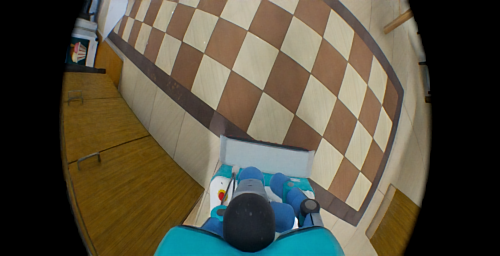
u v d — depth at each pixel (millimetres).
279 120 697
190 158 805
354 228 665
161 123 823
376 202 615
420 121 428
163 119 817
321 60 627
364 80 582
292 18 631
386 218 477
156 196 461
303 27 625
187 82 761
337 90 626
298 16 622
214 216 75
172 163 696
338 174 664
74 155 187
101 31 972
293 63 656
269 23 654
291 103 678
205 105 755
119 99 730
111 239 183
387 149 572
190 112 775
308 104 663
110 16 891
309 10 606
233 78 715
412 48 388
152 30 779
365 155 618
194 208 600
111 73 926
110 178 324
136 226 296
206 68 734
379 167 597
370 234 572
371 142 604
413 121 468
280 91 682
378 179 603
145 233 305
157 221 378
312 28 616
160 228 365
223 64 717
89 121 361
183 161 817
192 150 797
